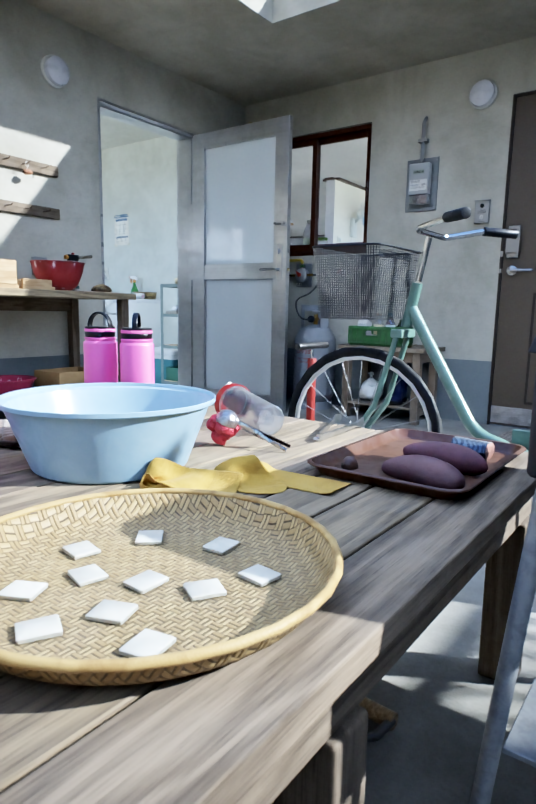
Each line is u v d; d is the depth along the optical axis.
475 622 1.402
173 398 1.164
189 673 0.421
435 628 1.371
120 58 3.772
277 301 4.052
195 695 0.424
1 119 3.201
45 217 3.446
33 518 0.680
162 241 5.554
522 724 0.727
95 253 3.769
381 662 0.630
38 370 3.308
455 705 1.106
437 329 4.049
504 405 3.844
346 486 0.935
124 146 5.710
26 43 3.271
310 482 0.942
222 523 0.731
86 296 3.069
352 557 0.666
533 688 0.797
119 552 0.657
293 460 1.090
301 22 3.387
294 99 4.507
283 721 0.402
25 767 0.358
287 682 0.441
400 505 0.849
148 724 0.395
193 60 3.931
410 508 0.837
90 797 0.336
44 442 0.887
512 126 3.631
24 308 3.332
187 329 4.646
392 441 1.250
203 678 0.444
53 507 0.703
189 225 4.511
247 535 0.701
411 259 1.966
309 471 1.018
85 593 0.563
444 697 1.128
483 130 3.735
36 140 3.373
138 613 0.528
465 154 3.814
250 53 3.805
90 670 0.388
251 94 4.521
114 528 0.717
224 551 0.655
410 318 1.898
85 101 3.601
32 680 0.438
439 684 1.167
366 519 0.789
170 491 0.762
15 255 3.341
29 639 0.479
